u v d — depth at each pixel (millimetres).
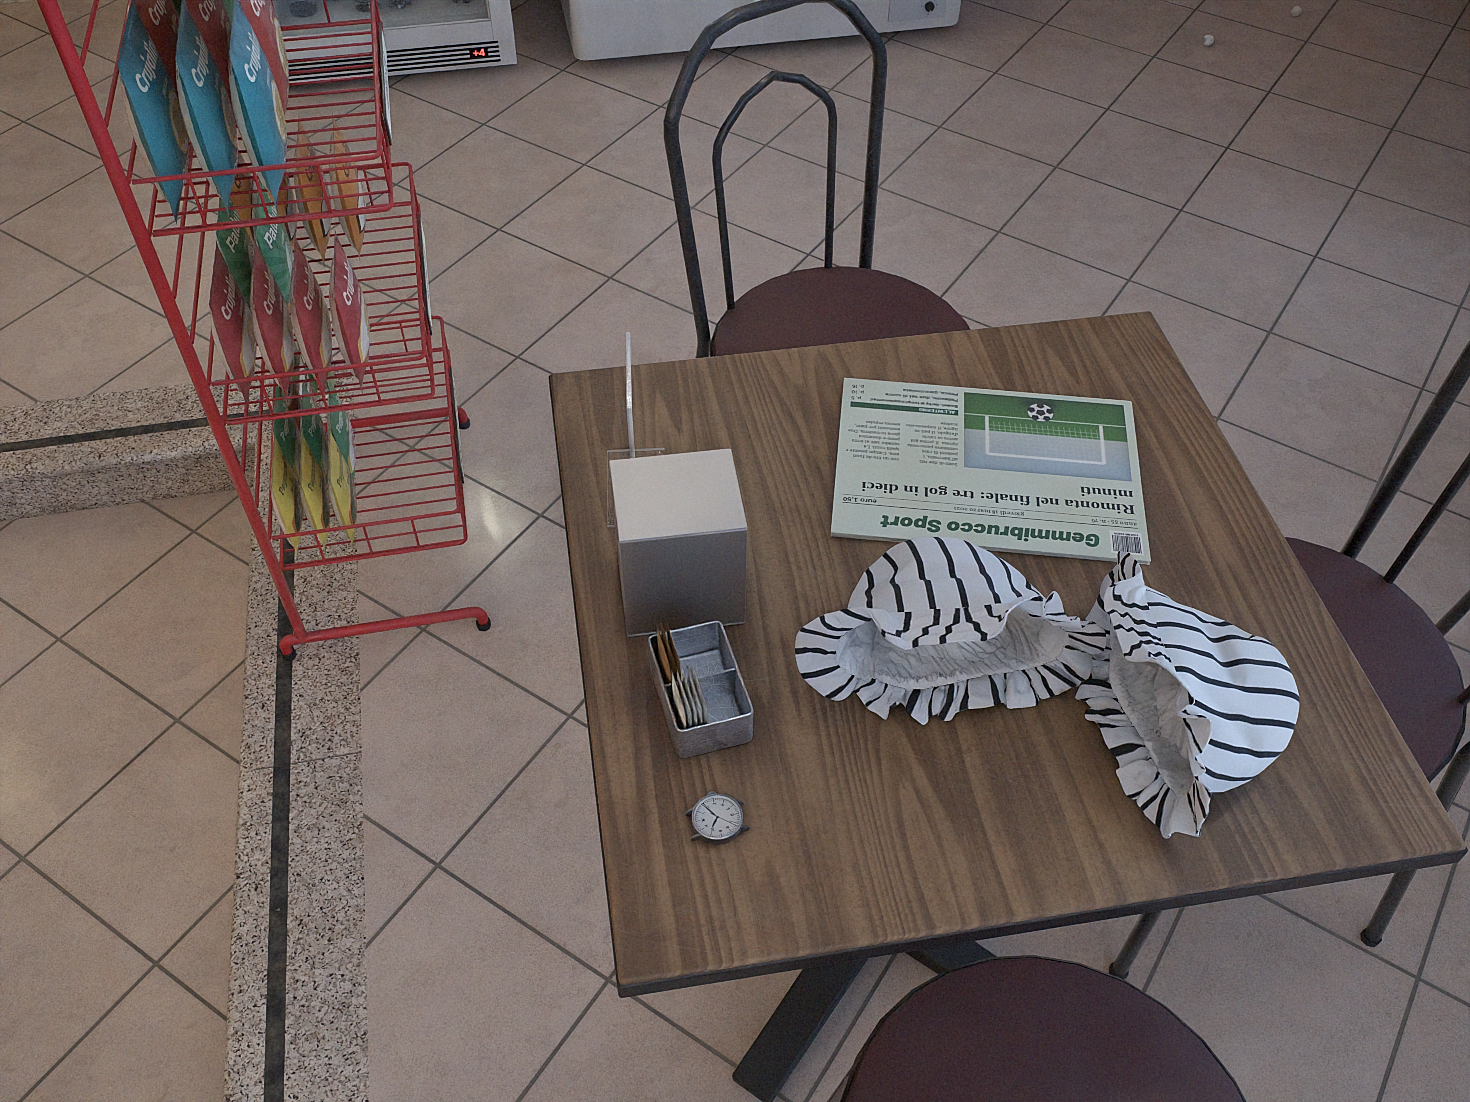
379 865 1856
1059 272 2767
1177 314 2680
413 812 1912
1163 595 1143
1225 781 1054
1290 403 2508
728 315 1950
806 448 1367
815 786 1102
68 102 3165
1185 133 3126
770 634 1207
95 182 2947
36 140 3056
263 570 2209
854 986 1748
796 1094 1655
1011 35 3426
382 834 1888
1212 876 1052
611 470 1155
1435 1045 1704
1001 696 1152
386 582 2195
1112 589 1110
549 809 1917
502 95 3206
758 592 1239
